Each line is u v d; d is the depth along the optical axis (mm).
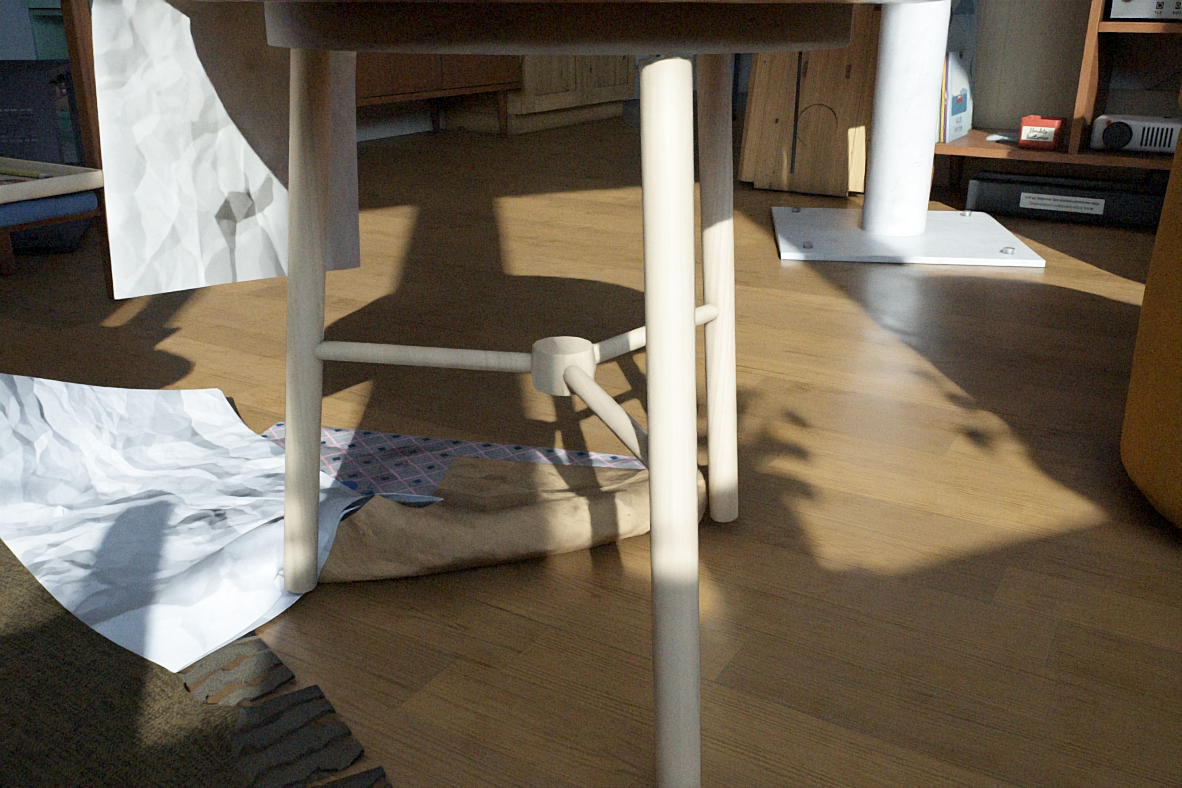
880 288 1675
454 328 1462
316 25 507
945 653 736
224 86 695
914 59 1875
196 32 671
